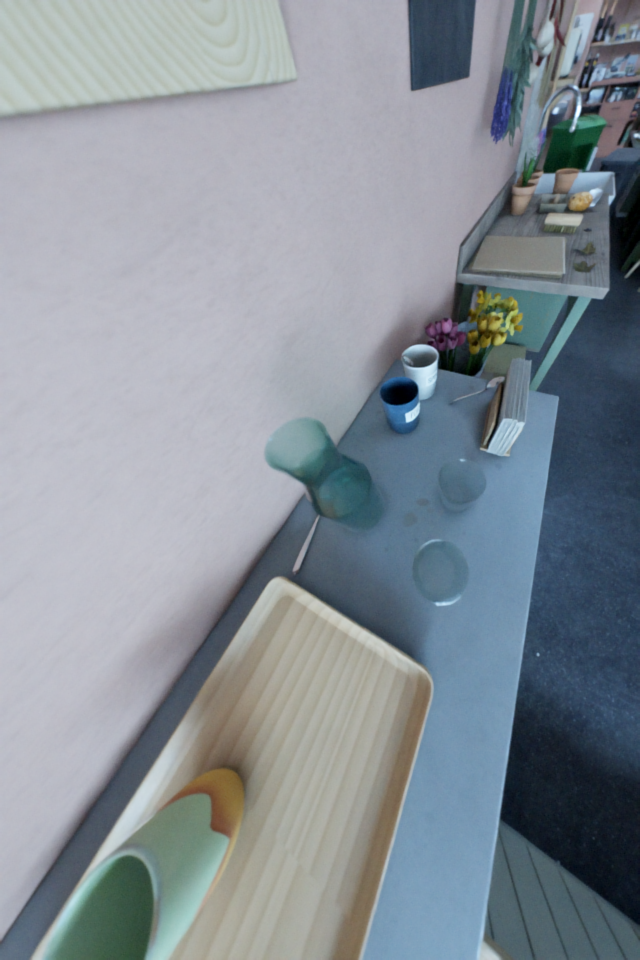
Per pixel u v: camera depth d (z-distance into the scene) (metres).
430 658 0.303
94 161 0.141
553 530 1.179
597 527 1.168
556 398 0.512
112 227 0.154
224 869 0.227
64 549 0.181
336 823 0.235
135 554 0.225
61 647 0.197
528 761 0.799
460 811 0.238
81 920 0.170
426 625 0.321
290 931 0.207
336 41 0.245
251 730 0.275
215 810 0.213
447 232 0.695
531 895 0.554
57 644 0.194
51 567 0.178
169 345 0.199
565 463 1.364
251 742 0.270
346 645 0.310
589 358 1.806
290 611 0.336
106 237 0.153
